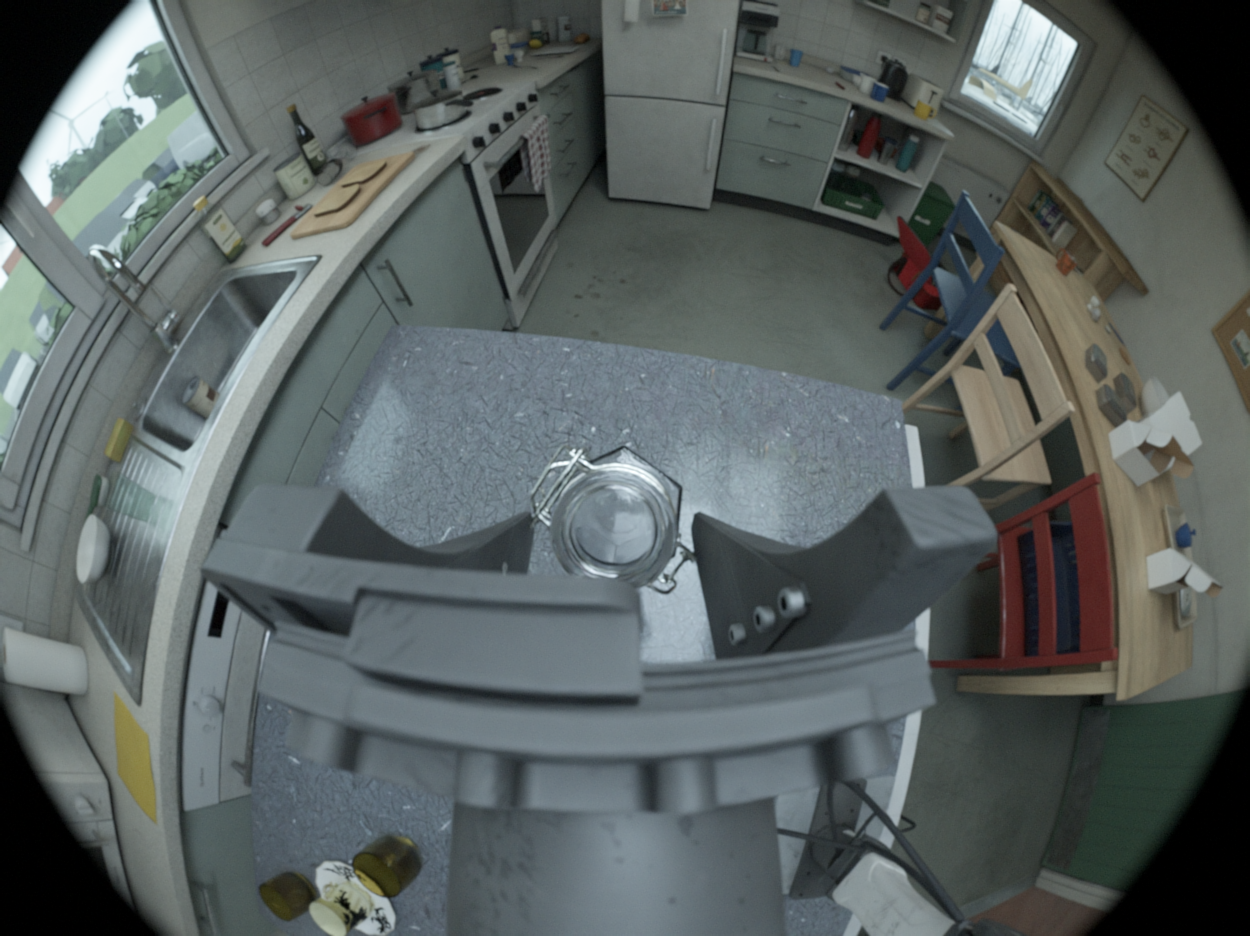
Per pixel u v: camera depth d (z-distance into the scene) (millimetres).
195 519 387
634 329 1661
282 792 343
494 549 109
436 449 592
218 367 681
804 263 1874
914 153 1425
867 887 177
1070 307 836
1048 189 1312
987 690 851
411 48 961
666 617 490
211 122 451
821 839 237
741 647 100
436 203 879
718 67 1237
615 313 1702
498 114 949
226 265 674
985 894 517
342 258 603
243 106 495
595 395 627
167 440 541
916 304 1777
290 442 615
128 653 280
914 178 1540
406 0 764
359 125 812
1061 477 1247
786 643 75
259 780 343
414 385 644
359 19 653
